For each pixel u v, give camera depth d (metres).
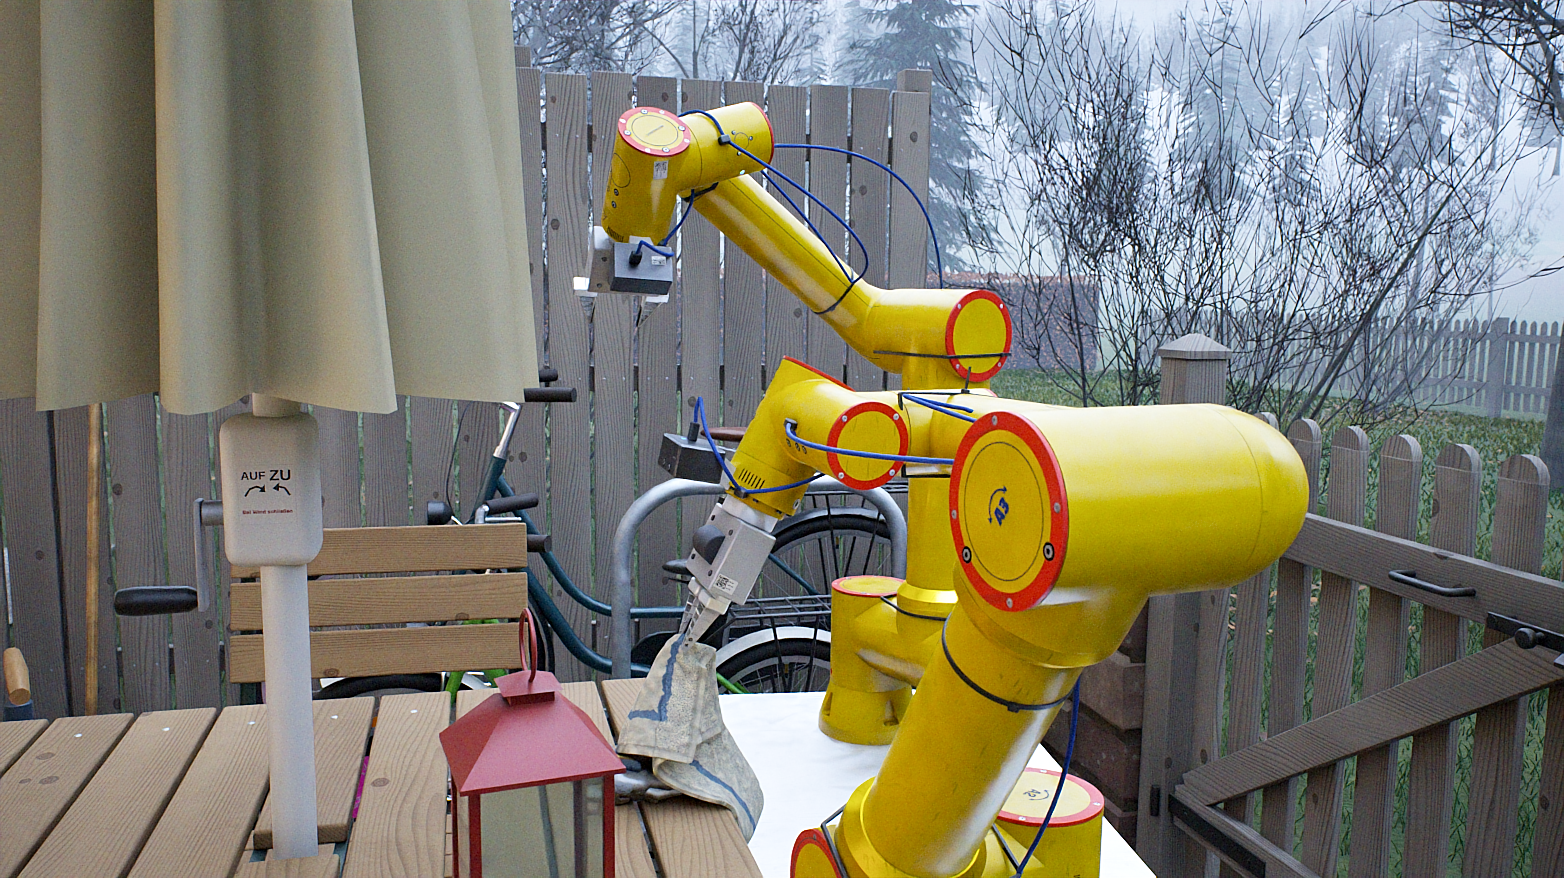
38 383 0.839
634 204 1.338
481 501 2.805
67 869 1.045
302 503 1.036
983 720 0.783
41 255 0.836
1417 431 11.140
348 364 0.869
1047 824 0.914
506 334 0.952
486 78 1.026
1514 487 1.636
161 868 1.049
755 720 1.794
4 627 2.910
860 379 3.369
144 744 1.328
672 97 3.141
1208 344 2.313
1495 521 1.668
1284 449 0.731
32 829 1.120
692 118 1.350
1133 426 0.695
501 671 2.410
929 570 1.587
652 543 3.282
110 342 0.877
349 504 3.073
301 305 0.893
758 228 1.521
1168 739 2.393
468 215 0.937
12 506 2.880
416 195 0.936
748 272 3.252
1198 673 2.361
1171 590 0.718
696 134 1.334
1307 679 3.973
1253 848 2.158
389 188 0.937
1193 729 2.381
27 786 1.214
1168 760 2.399
